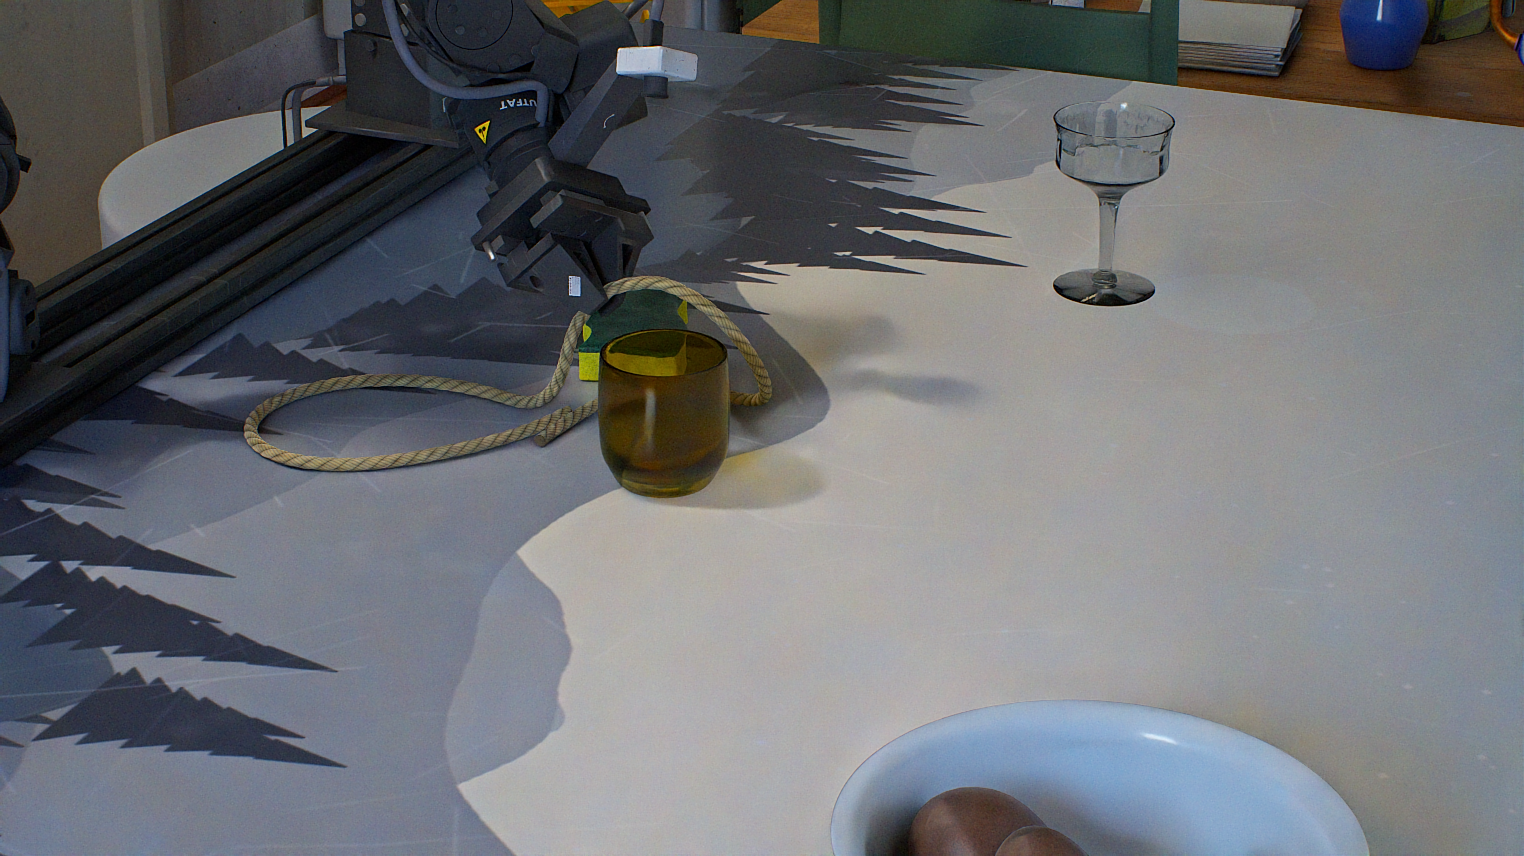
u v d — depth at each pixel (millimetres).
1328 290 1986
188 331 1867
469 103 1743
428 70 2176
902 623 1518
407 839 1315
